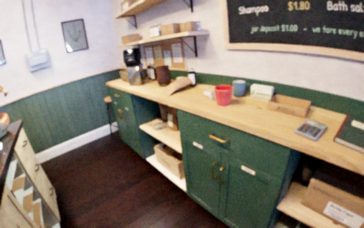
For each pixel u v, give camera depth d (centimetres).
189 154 121.4
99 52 246.3
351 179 60.0
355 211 49.9
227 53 117.9
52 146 233.8
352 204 51.0
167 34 133.5
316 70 76.4
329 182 62.9
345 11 52.8
